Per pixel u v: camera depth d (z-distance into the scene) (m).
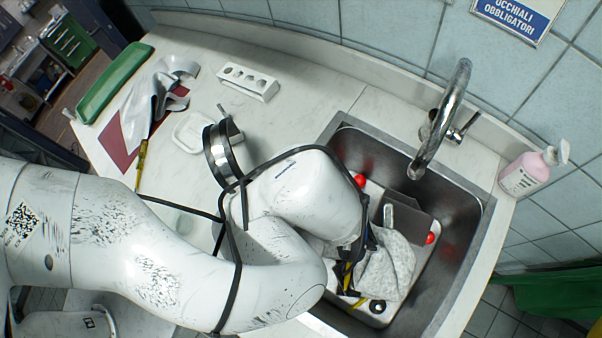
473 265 0.379
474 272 0.374
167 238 0.133
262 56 0.648
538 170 0.311
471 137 0.471
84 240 0.105
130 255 0.122
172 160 0.562
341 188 0.239
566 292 0.503
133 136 0.602
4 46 1.616
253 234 0.213
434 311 0.371
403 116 0.513
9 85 1.904
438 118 0.248
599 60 0.163
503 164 0.437
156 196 0.532
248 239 0.210
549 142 0.331
